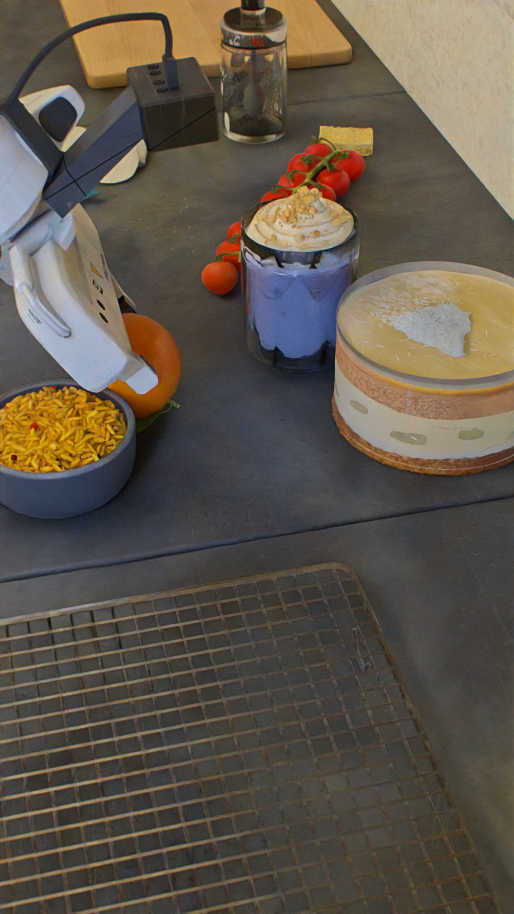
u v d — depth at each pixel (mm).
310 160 1222
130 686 731
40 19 1595
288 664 763
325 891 645
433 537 849
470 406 863
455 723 727
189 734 723
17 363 1010
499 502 876
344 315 925
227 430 941
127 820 679
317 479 896
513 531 853
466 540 846
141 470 906
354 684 751
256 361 1009
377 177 1253
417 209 1201
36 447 836
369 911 620
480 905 638
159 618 773
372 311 930
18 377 995
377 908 637
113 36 1499
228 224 1182
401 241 1155
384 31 1462
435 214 1194
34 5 1634
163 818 680
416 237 1160
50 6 1631
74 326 790
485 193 1225
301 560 833
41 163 813
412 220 1185
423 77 1362
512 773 700
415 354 886
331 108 1380
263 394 975
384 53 1474
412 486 890
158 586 815
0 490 839
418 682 751
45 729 727
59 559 835
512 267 1118
